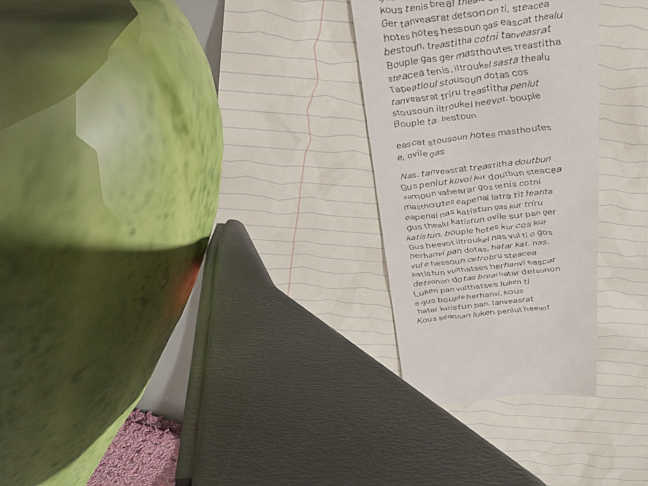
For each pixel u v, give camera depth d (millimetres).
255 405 81
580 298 453
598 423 499
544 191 421
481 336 466
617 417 497
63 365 117
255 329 97
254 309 102
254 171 412
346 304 453
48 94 101
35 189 103
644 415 497
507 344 469
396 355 472
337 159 410
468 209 425
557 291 452
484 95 396
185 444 75
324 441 75
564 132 405
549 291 452
